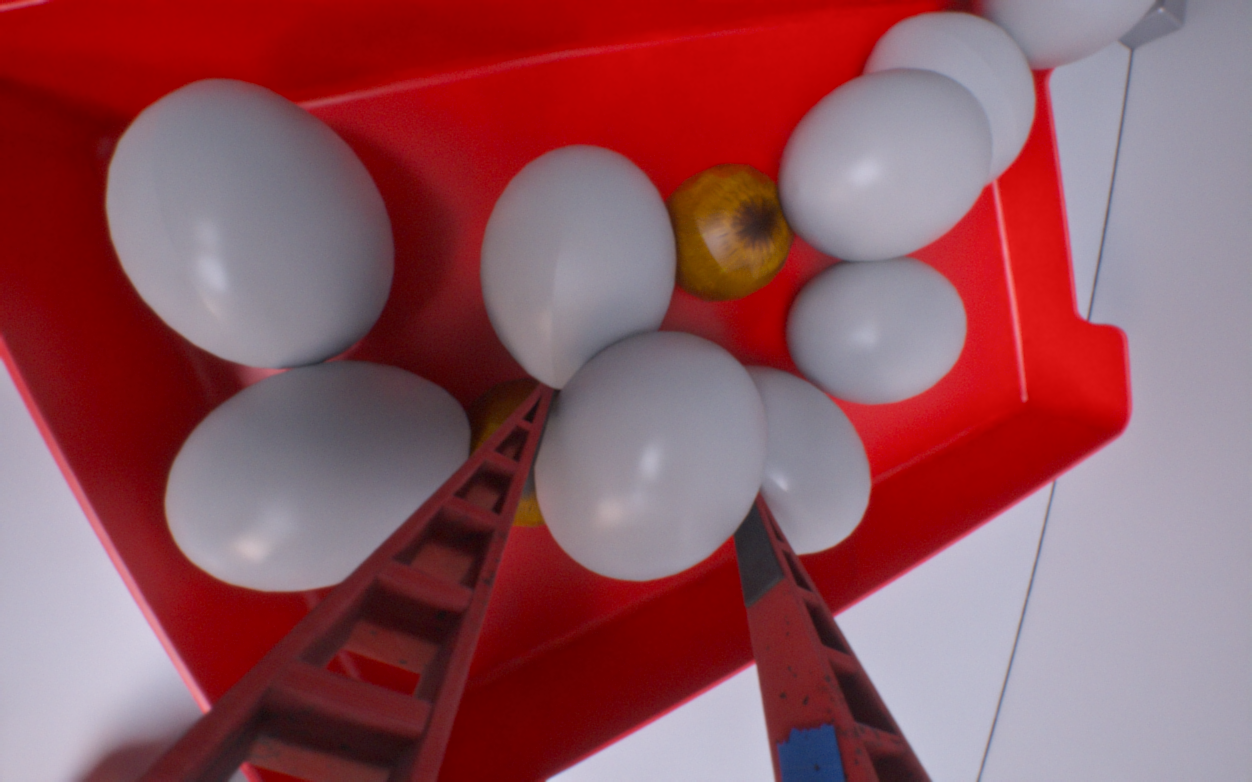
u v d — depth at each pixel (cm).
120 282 12.4
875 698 8.3
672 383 10.0
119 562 10.1
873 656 25.2
